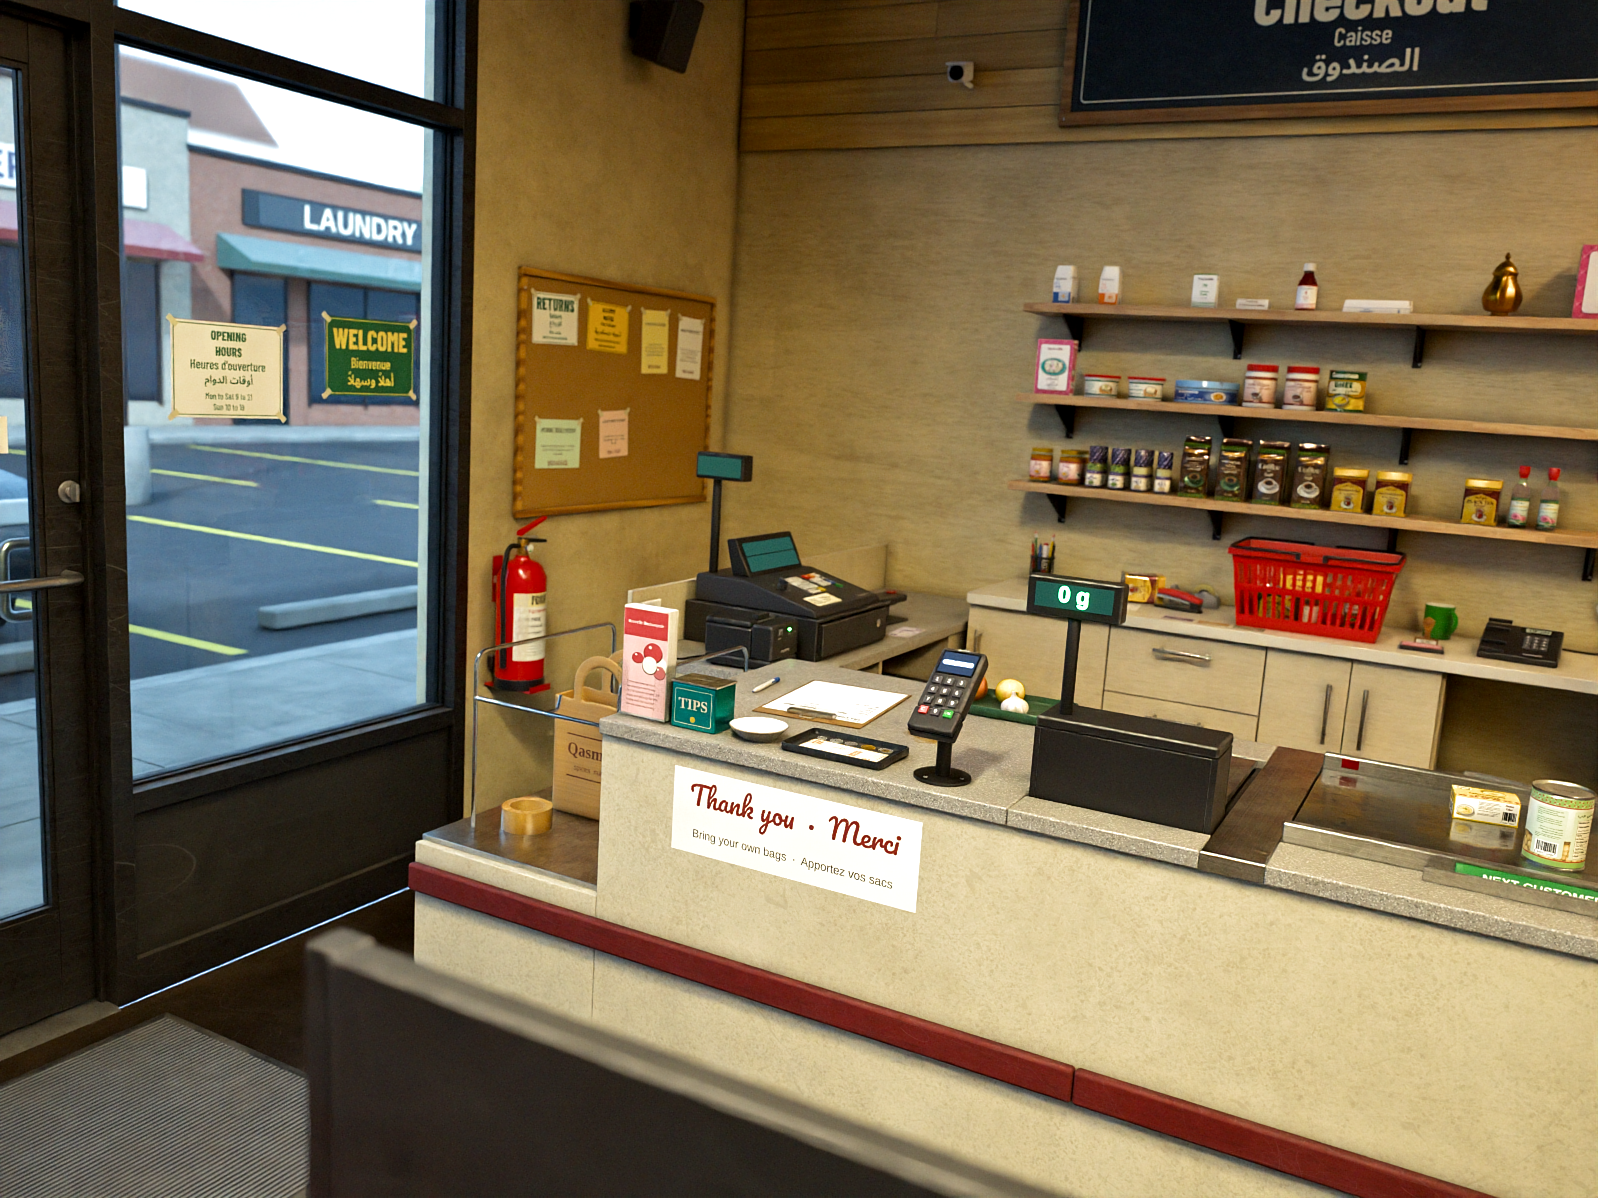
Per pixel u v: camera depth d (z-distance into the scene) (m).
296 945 3.309
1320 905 1.857
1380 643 3.554
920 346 4.451
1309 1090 1.895
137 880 2.962
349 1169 0.684
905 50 4.337
